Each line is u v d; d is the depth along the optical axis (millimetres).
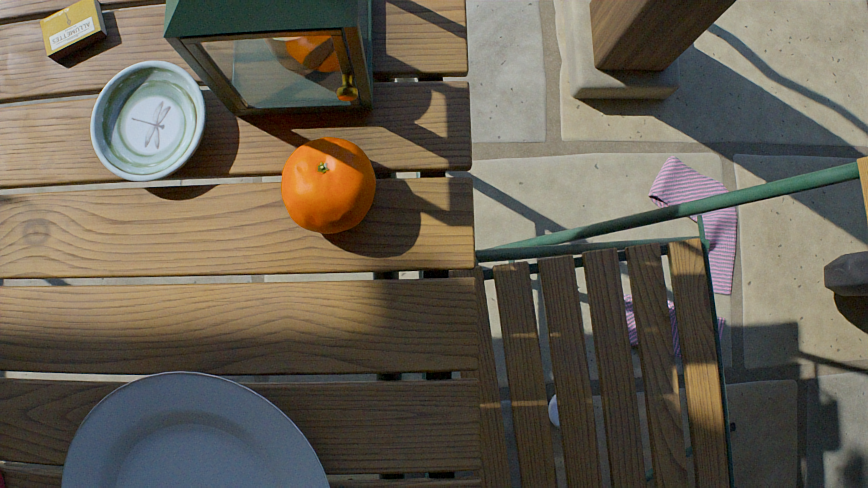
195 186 534
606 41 1146
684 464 789
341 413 523
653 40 1082
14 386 512
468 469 524
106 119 520
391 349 529
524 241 1084
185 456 510
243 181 1256
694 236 1241
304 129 541
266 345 525
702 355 801
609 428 789
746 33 1325
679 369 1260
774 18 1331
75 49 535
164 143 526
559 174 1281
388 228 537
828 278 1157
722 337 1269
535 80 1295
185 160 512
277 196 535
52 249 524
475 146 1281
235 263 530
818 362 1274
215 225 531
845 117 1320
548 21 1309
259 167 537
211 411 503
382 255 535
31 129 531
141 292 524
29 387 513
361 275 1251
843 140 1315
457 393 528
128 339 521
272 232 533
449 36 552
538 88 1294
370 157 541
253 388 522
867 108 1324
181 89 527
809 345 1275
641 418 1249
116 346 520
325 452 520
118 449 501
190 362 521
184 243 529
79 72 537
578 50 1233
